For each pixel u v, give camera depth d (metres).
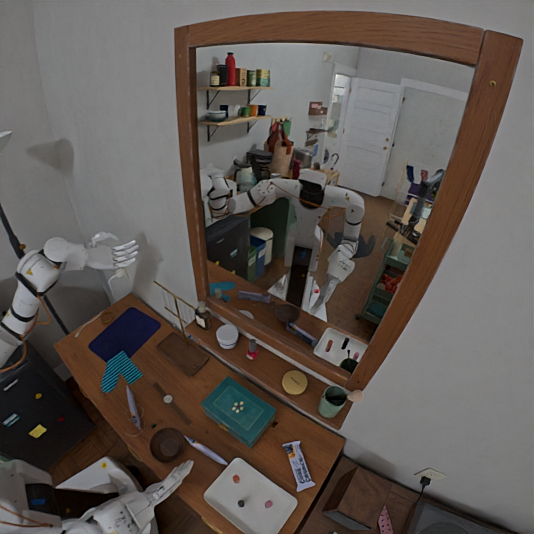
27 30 0.739
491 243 0.322
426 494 0.740
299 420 0.858
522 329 0.338
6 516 0.346
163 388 0.912
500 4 0.178
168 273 0.944
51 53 0.754
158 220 0.808
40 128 1.013
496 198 0.293
